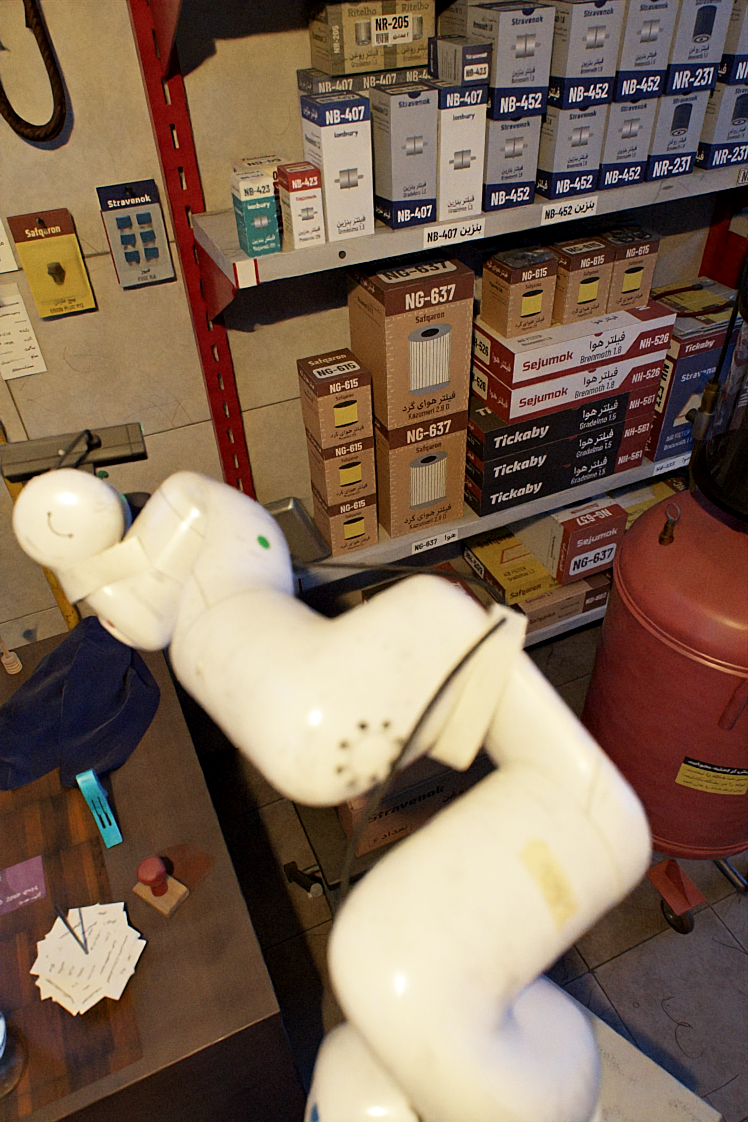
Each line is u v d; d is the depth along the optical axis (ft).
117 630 1.893
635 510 5.424
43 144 3.155
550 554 5.251
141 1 2.939
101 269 3.532
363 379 3.657
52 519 1.803
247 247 3.021
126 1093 2.373
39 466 2.254
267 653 1.290
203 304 3.736
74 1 2.925
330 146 2.921
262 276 3.087
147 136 3.292
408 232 3.234
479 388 4.329
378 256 3.242
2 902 2.773
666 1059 4.365
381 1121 1.414
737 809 4.302
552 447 4.400
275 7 3.205
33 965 2.611
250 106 3.387
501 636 1.300
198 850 2.904
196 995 2.527
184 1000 2.517
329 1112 1.439
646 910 4.990
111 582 1.845
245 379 4.163
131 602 1.854
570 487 4.681
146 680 3.531
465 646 1.285
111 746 3.265
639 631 3.927
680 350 4.355
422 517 4.379
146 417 4.056
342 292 4.094
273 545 1.718
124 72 3.123
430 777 3.658
